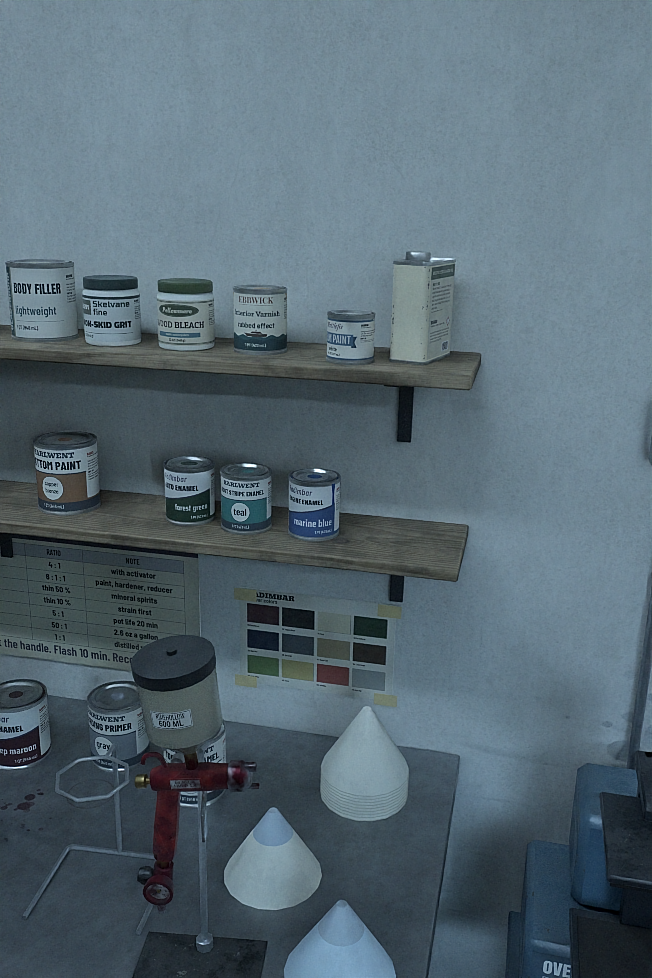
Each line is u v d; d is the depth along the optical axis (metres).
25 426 1.733
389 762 1.552
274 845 1.370
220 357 1.406
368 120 1.437
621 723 1.648
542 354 1.485
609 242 1.413
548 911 1.489
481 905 1.831
